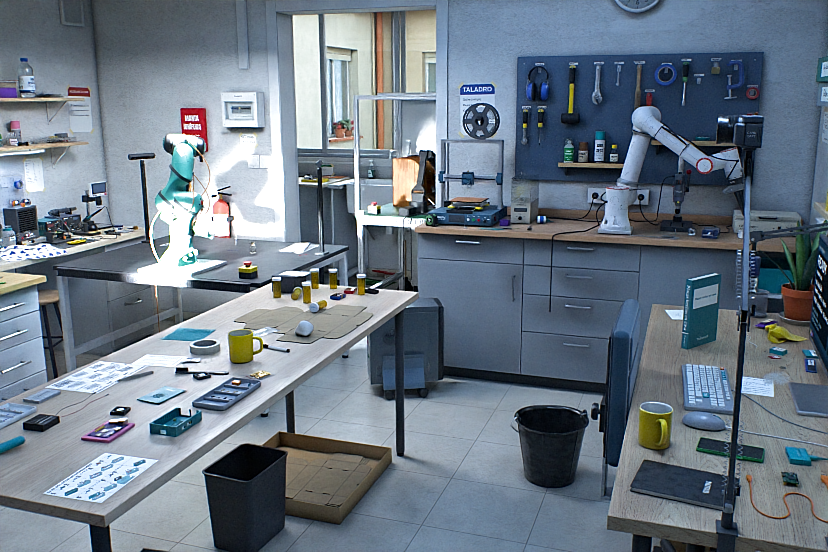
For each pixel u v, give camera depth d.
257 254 4.564
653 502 1.693
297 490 3.251
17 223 4.669
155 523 3.035
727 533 1.564
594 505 3.154
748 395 2.292
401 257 6.312
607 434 2.230
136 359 2.597
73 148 5.398
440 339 4.277
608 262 4.115
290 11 4.997
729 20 4.200
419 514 3.092
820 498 1.707
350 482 3.317
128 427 2.045
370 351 4.235
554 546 2.869
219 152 5.373
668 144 3.944
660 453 1.924
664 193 4.488
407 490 3.281
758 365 2.545
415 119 6.086
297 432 3.851
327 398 4.282
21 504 1.702
